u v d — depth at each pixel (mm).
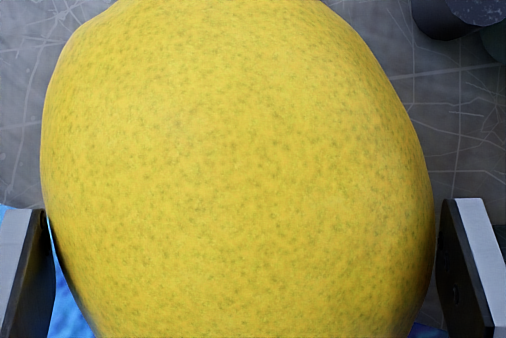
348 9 238
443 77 240
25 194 235
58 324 235
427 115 240
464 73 240
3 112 235
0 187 235
